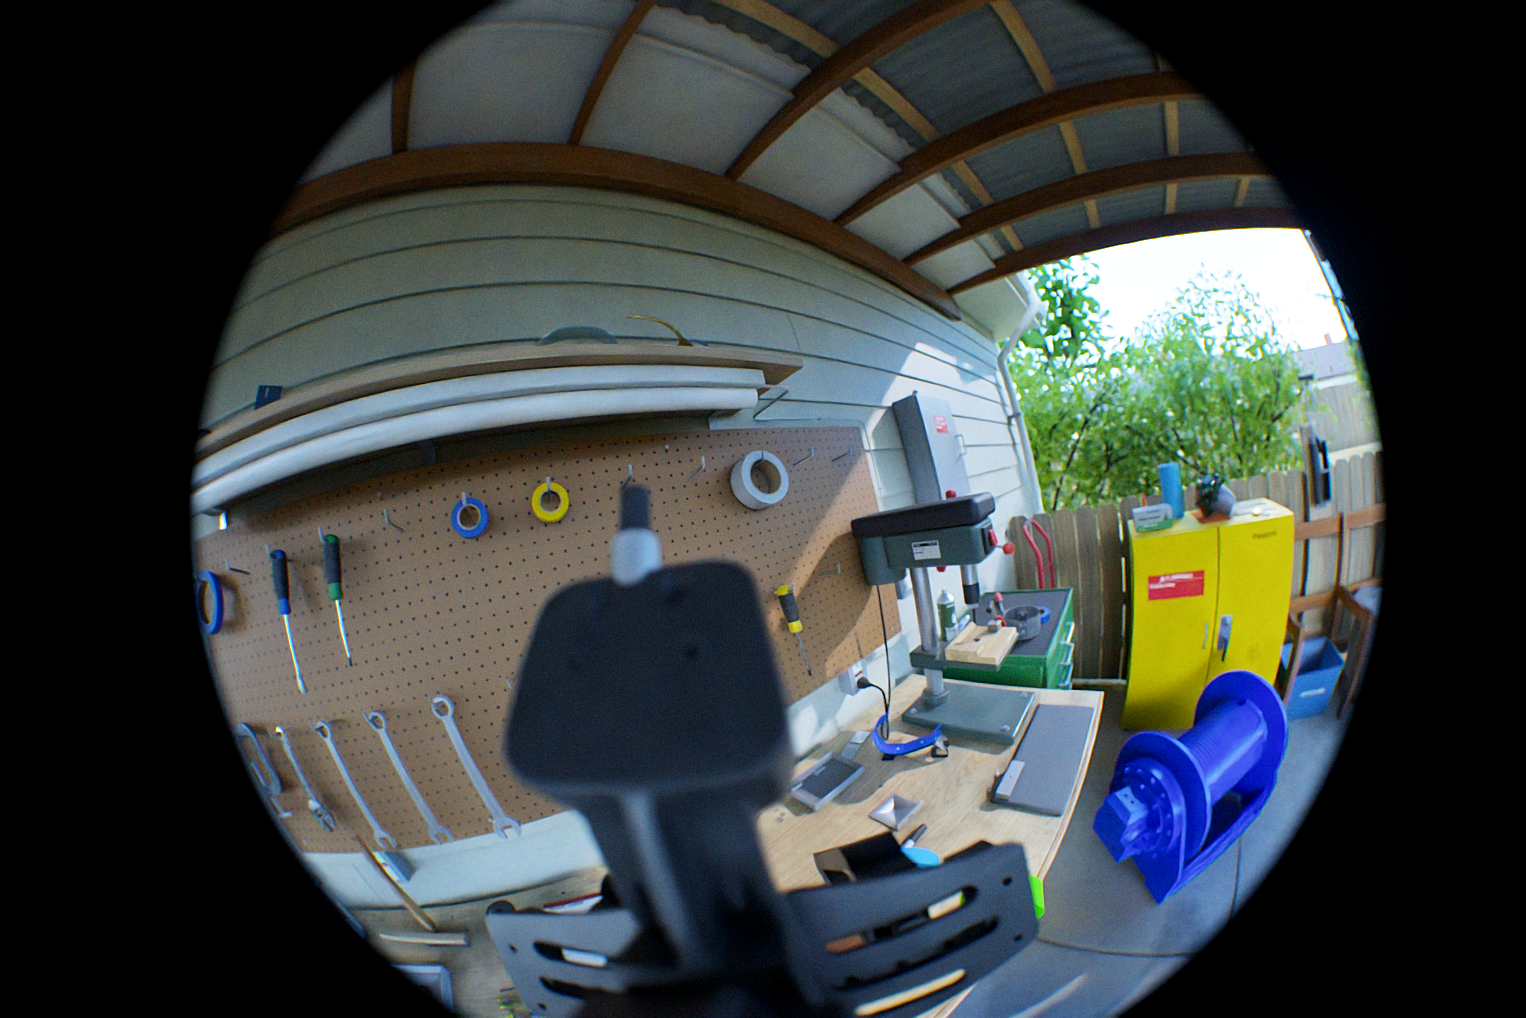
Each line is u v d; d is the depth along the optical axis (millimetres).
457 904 203
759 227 1016
